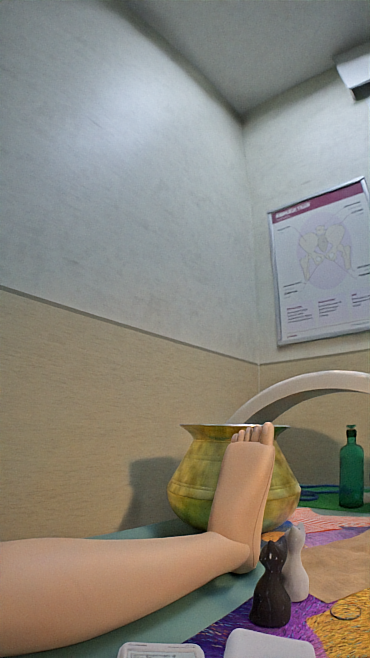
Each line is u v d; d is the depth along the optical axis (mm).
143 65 1303
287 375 1395
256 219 1741
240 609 317
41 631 193
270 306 1548
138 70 1264
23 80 805
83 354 834
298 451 1260
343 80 1529
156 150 1240
